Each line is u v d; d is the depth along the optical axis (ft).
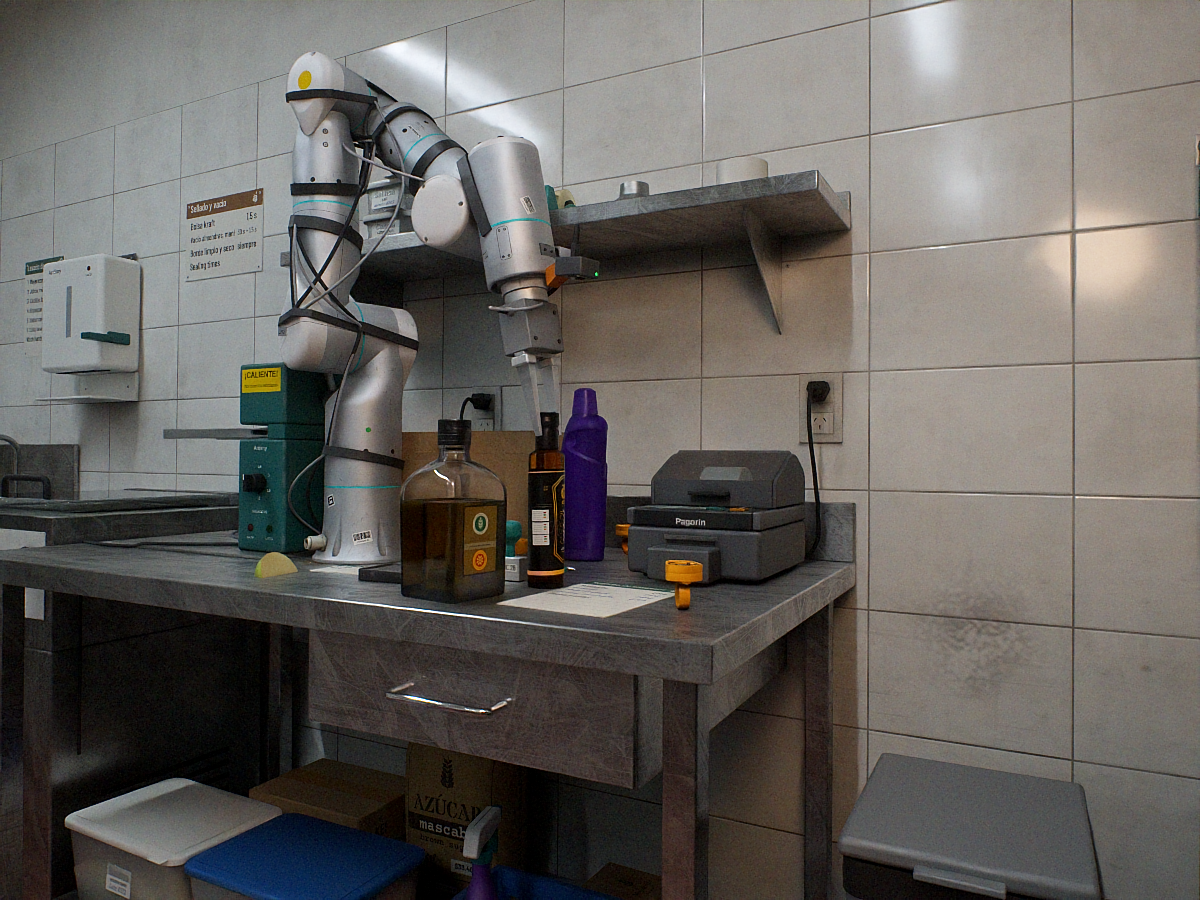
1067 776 4.072
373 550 4.317
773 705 4.763
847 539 4.500
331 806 5.126
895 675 4.455
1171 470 3.891
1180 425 3.877
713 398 4.958
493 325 5.709
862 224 4.568
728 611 3.040
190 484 7.171
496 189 3.524
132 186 7.615
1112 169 4.019
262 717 6.717
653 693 2.845
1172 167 3.904
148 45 7.581
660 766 2.899
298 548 4.622
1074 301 4.087
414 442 4.760
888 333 4.497
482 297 5.755
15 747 4.644
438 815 5.034
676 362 5.072
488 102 5.755
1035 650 4.146
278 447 4.556
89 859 4.995
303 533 4.654
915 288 4.435
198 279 7.144
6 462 8.432
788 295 4.755
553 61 5.513
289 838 4.657
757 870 4.792
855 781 4.544
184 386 7.227
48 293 7.513
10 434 8.512
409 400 6.046
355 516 4.318
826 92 4.670
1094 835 4.014
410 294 6.055
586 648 2.712
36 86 8.434
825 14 4.678
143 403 7.491
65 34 8.208
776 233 4.655
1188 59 3.879
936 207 4.391
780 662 4.276
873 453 4.525
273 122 6.754
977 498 4.280
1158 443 3.917
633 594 3.381
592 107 5.370
